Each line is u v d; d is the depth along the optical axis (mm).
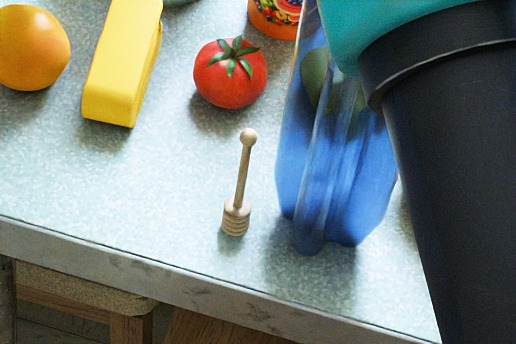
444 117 454
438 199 453
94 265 915
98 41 1009
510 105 450
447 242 450
